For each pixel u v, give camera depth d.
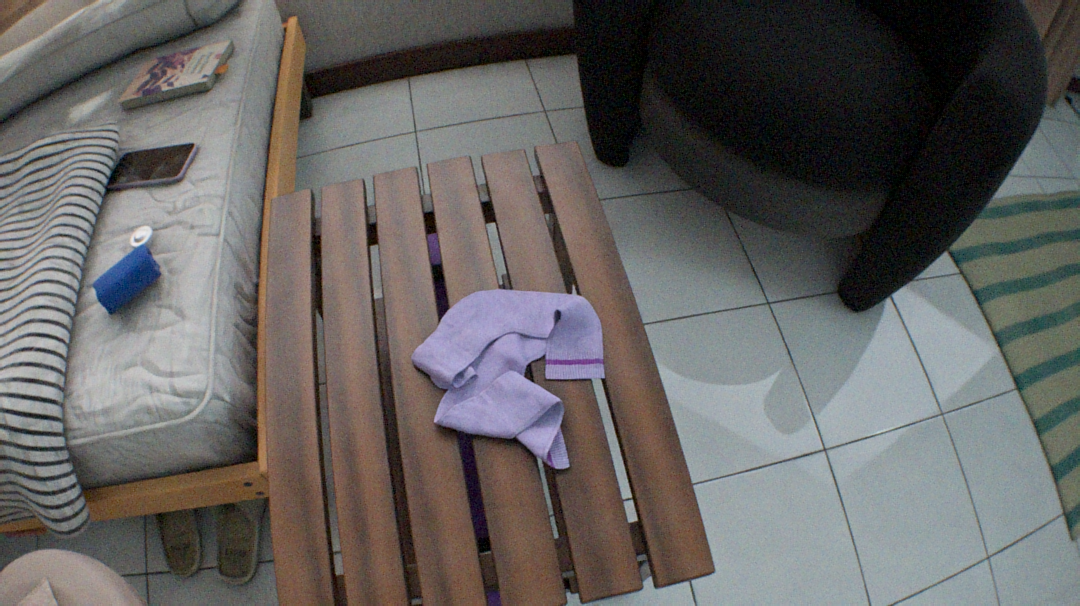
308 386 0.650
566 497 0.588
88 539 0.959
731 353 1.071
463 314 0.676
